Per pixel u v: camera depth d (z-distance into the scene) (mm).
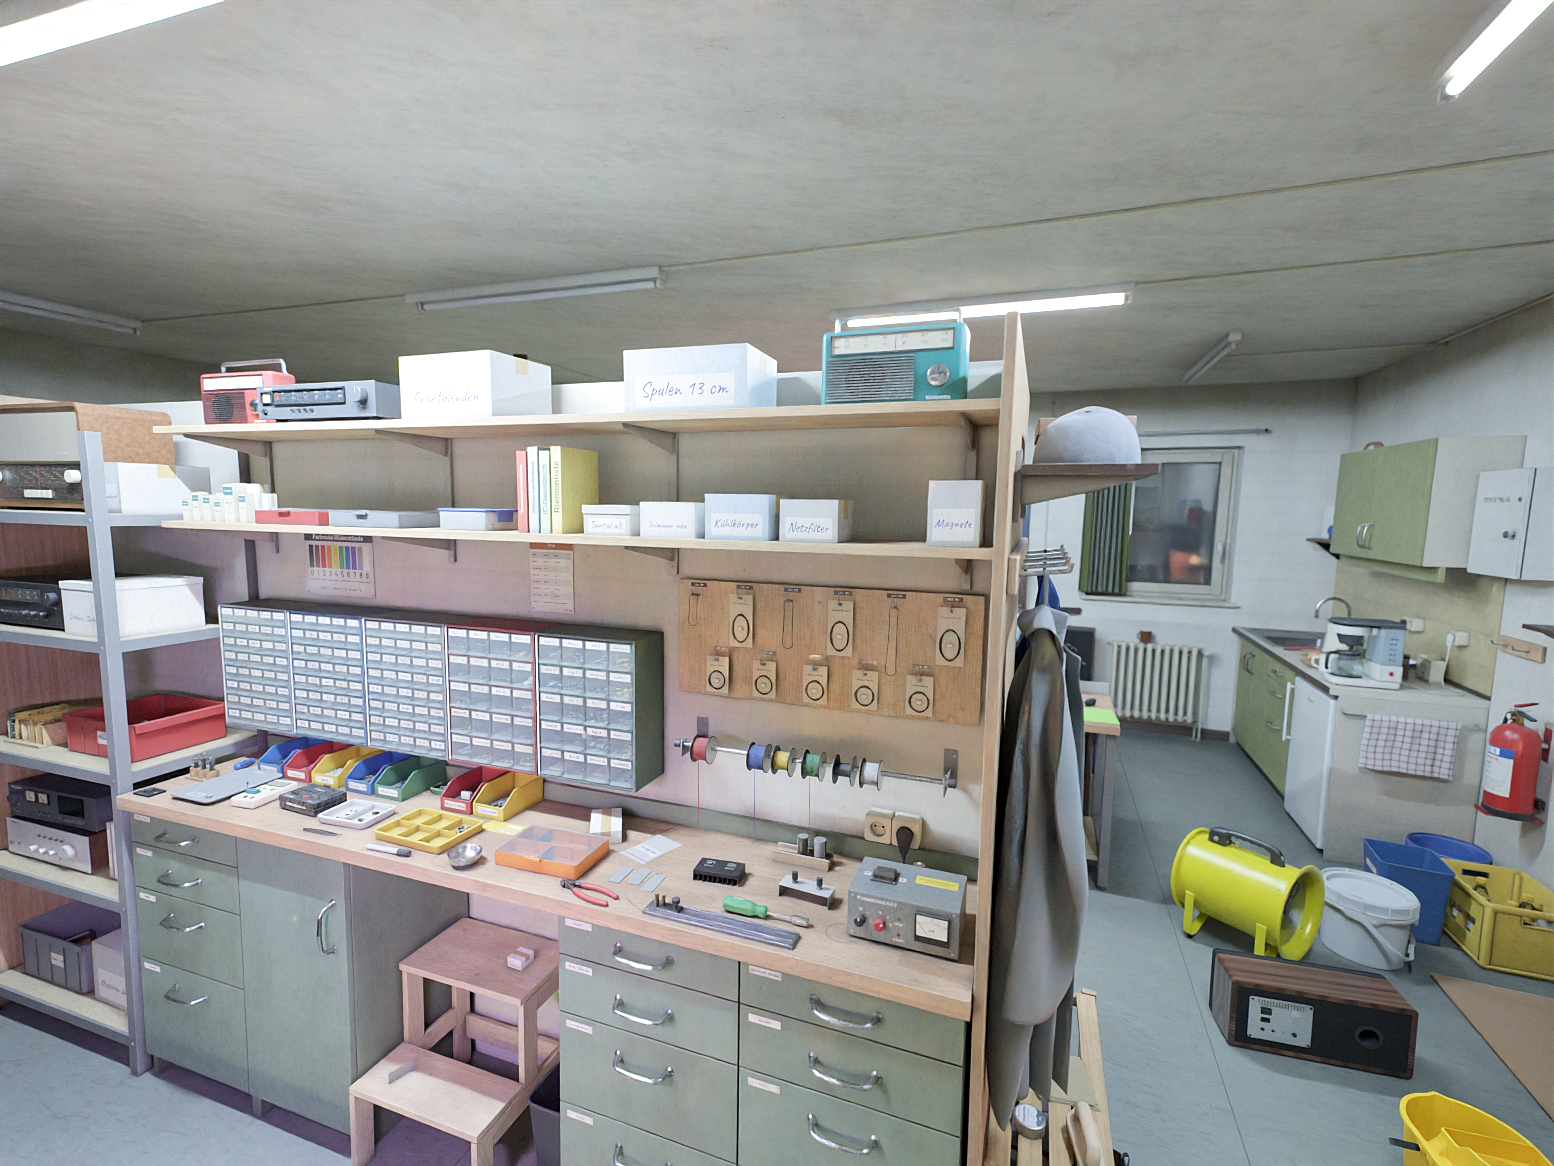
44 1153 2019
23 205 2407
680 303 3339
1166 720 5725
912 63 1523
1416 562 3481
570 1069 1667
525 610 2109
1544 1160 1729
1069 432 1343
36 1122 2115
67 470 2231
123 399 4728
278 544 2444
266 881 1981
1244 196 2139
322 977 1938
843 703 1765
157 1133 2071
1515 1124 2180
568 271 2907
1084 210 2258
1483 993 2728
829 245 2571
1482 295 3167
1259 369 4801
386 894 1999
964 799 1706
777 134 1813
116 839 2191
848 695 1759
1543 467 2997
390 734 2146
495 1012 2309
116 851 2197
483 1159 1800
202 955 2110
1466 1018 2606
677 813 1973
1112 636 5799
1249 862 2893
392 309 3552
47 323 4062
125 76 1649
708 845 1854
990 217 2313
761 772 1889
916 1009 1353
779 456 1782
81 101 1761
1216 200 2164
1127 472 1273
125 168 2106
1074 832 1307
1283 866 2837
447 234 2535
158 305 3602
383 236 2571
